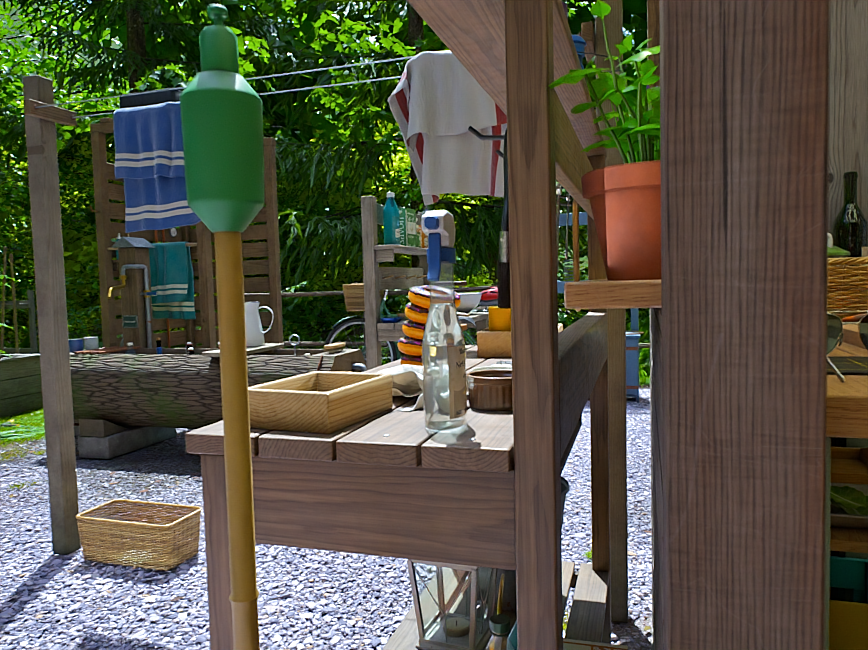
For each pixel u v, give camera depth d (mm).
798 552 447
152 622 1993
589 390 1141
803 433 441
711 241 450
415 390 998
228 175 584
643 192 644
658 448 782
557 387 725
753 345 447
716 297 452
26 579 2293
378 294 3318
